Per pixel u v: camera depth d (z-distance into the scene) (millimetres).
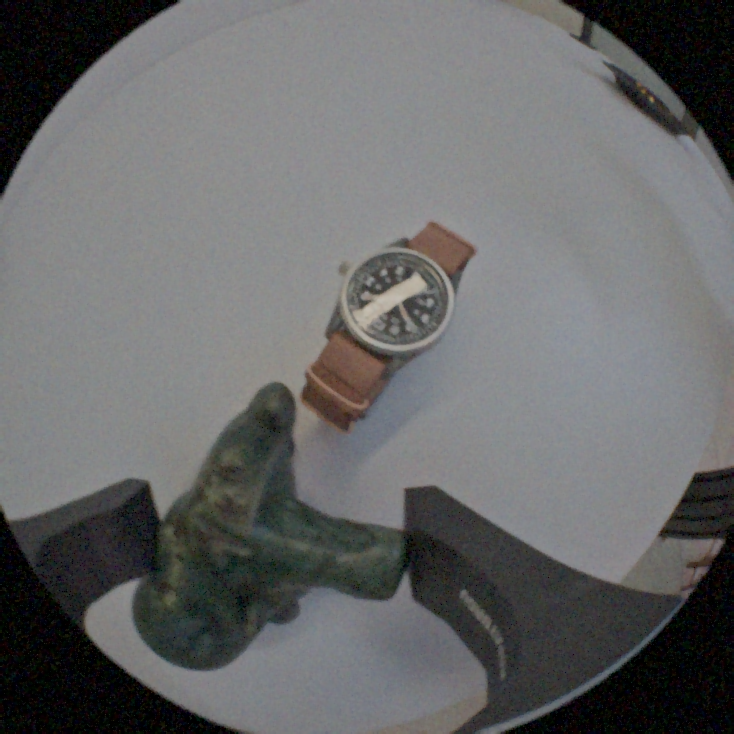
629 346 169
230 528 63
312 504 150
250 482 69
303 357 167
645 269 183
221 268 180
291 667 124
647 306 176
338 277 177
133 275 180
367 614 135
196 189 196
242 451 74
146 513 81
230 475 69
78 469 149
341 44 250
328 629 132
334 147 202
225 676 117
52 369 165
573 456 154
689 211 206
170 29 224
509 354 167
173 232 187
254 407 87
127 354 167
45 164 245
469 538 64
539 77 244
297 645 129
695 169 239
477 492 151
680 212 203
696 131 770
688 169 232
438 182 194
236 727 84
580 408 160
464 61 242
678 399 160
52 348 169
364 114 212
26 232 204
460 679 120
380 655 128
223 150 205
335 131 207
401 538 71
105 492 74
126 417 158
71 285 180
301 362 166
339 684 121
